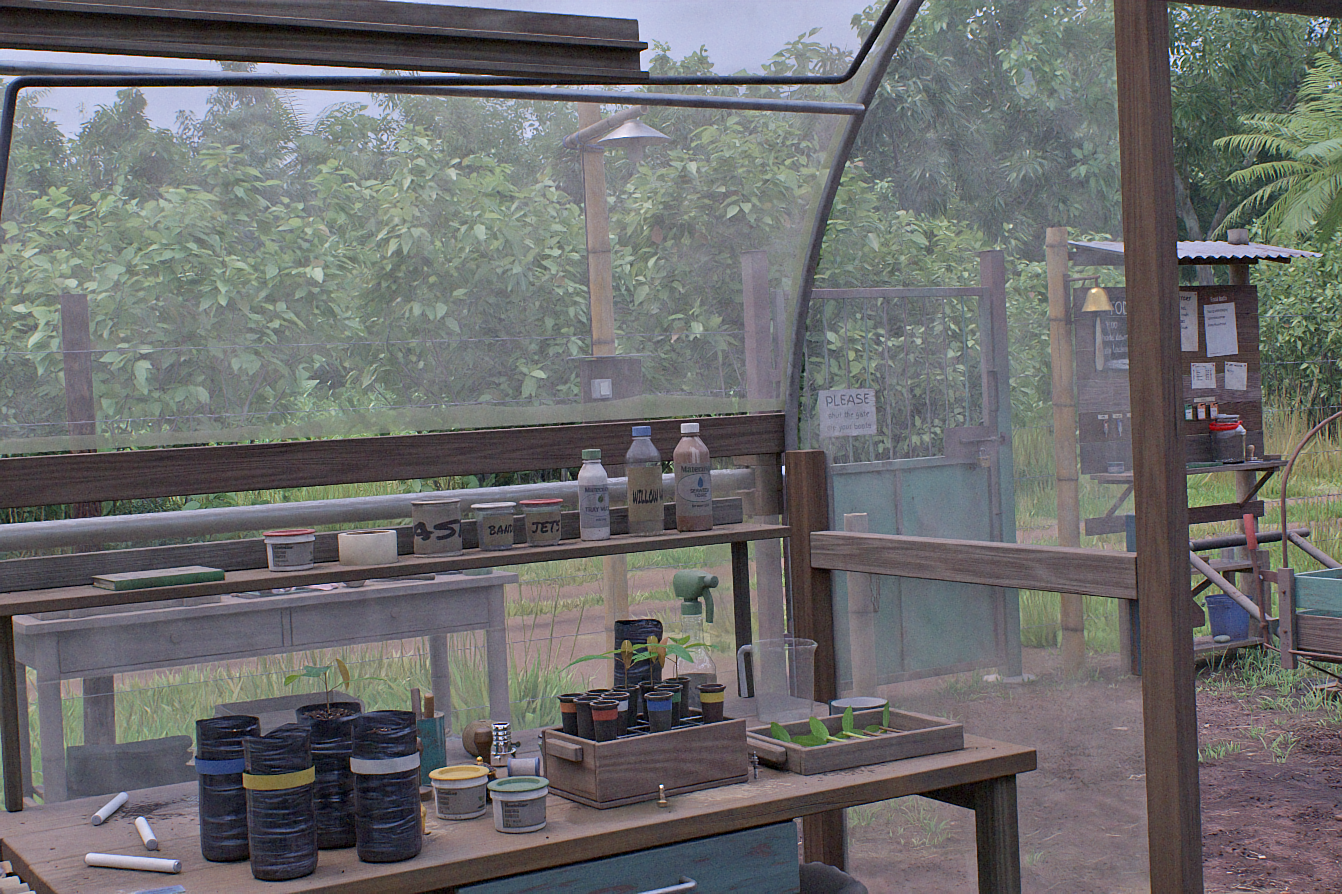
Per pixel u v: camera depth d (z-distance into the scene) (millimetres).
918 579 7992
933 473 8039
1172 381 2758
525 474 19533
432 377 18484
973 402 19236
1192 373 8546
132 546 15341
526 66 2749
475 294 17718
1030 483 19448
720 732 2687
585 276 18397
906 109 44636
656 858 2498
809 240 3524
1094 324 8209
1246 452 8738
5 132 2461
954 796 2942
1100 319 8229
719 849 2551
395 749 2332
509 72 2746
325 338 17597
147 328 14934
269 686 8522
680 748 2648
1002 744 2898
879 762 2799
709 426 3559
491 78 2862
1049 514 17823
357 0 2636
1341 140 42312
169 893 2234
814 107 3281
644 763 2614
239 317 15706
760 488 3638
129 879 2317
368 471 3189
